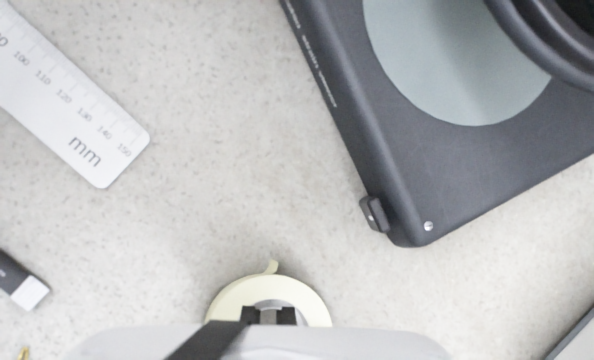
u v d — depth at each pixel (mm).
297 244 310
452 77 281
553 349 362
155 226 288
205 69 288
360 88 271
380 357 163
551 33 178
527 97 294
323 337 176
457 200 290
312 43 275
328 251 315
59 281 278
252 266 304
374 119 275
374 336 180
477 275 342
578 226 360
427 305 335
